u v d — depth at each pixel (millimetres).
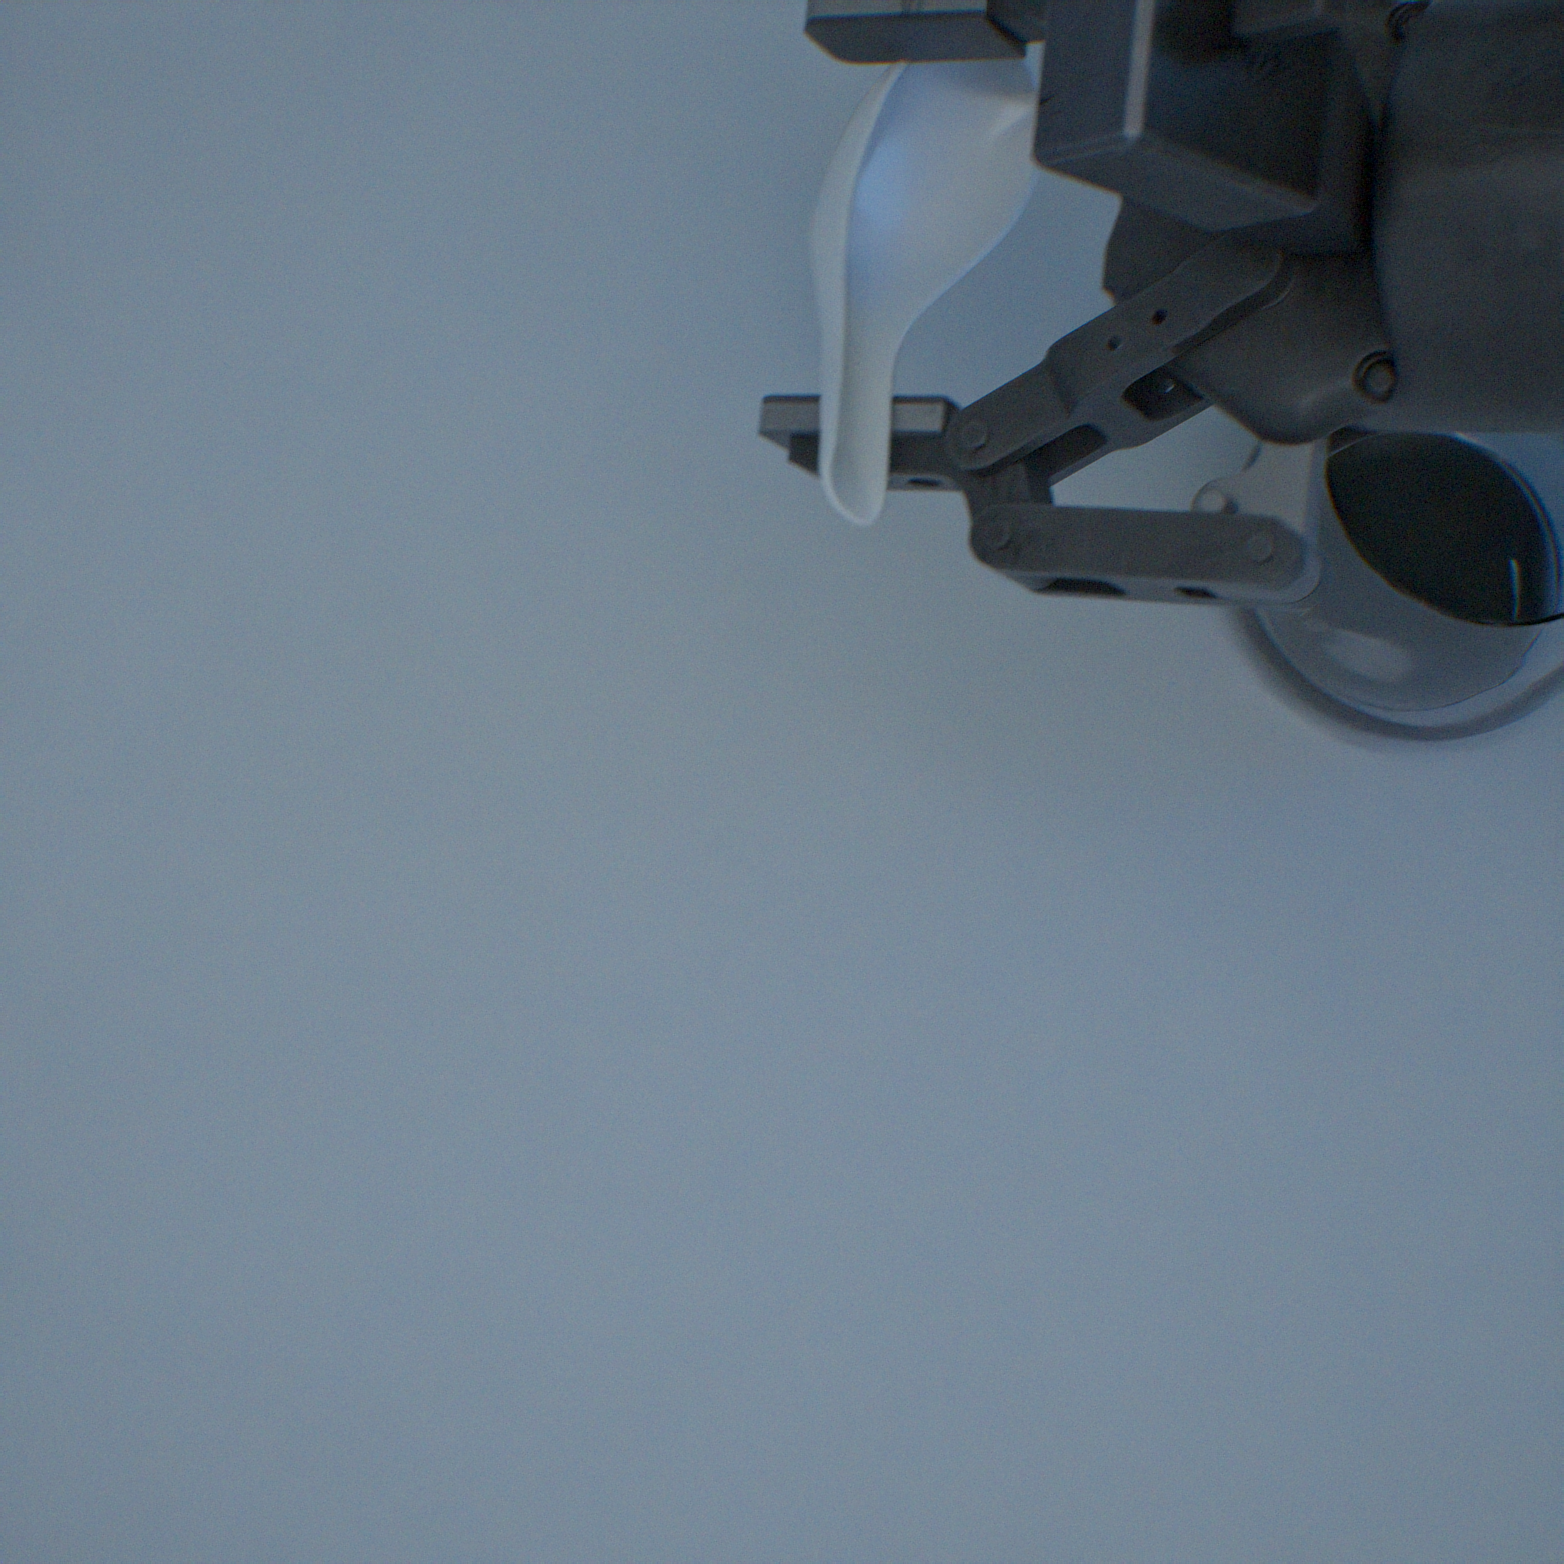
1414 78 583
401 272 842
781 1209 799
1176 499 837
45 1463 782
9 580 823
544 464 833
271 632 822
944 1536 786
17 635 820
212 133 847
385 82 851
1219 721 827
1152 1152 805
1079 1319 797
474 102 851
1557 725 829
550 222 846
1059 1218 801
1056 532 621
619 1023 807
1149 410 641
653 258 845
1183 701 827
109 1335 788
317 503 829
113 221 842
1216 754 825
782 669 825
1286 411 609
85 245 840
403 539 828
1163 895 818
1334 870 820
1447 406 599
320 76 851
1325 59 550
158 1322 789
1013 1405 792
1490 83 577
